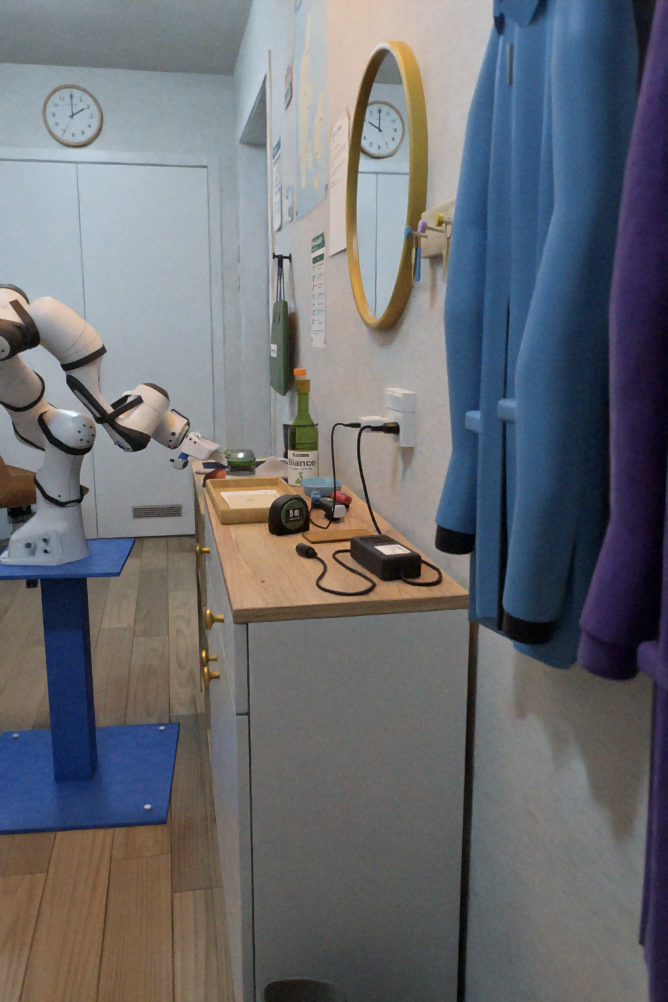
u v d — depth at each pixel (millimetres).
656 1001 591
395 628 1151
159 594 3923
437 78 1263
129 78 4475
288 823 1178
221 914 1779
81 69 4423
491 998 1186
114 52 4187
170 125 4559
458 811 1227
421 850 1228
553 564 732
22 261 4552
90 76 4438
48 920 1762
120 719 2668
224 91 4577
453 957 1276
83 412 4767
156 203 4624
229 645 1198
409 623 1154
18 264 4552
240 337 4706
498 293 809
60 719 2244
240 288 4460
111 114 4493
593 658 617
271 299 3212
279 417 3196
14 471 4512
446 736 1199
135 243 4644
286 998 1162
